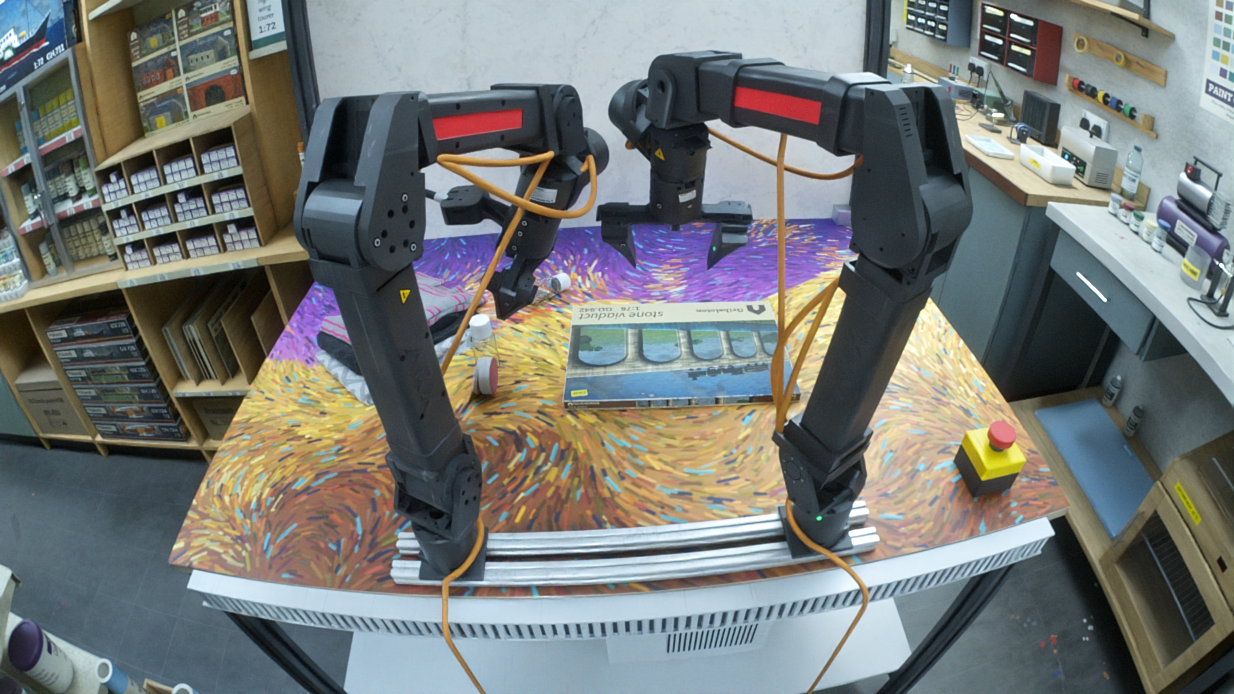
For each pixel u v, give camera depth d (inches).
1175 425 49.95
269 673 45.89
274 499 26.46
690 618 22.32
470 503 21.12
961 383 31.89
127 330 56.05
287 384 34.11
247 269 68.71
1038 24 63.21
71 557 51.78
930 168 14.71
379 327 16.03
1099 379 65.97
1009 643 45.22
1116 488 50.56
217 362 61.32
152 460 69.57
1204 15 32.97
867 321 16.62
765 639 40.64
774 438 21.63
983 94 79.89
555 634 22.73
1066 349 67.33
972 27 88.21
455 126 16.77
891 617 42.33
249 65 45.76
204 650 46.36
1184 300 35.48
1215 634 23.68
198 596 52.10
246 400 32.83
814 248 45.76
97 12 37.49
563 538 24.35
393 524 25.63
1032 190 54.11
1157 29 39.67
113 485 64.38
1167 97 44.92
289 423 31.18
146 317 56.72
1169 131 46.28
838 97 14.40
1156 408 54.20
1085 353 68.21
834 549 22.60
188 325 58.92
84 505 60.09
